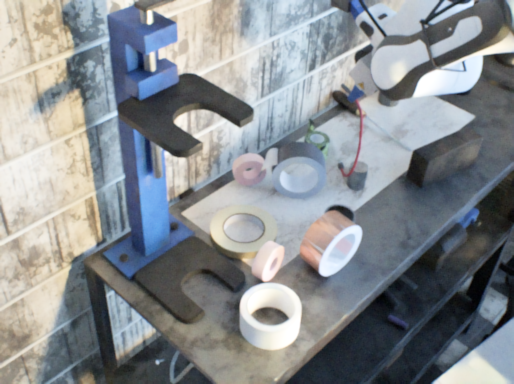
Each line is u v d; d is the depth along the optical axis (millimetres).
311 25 1414
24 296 1166
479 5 839
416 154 1362
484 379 1068
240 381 1018
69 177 1104
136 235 1172
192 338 1074
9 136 972
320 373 1471
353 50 1601
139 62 940
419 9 1014
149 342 1567
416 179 1389
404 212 1331
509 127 1579
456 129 1561
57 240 1158
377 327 1575
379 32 1105
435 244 1717
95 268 1179
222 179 1383
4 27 878
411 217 1320
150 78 925
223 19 1195
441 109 1623
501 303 2292
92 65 1022
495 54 1890
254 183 1367
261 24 1284
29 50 925
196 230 1264
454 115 1606
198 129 1300
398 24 1067
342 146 1489
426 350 1984
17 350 1224
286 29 1353
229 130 1380
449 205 1353
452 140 1400
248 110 927
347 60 1603
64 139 1054
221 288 1157
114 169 1177
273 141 1534
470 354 1103
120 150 1164
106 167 1159
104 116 1094
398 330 1571
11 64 914
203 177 1395
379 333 1562
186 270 1167
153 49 885
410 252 1246
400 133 1538
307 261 1168
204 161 1369
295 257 1222
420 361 1953
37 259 1144
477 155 1488
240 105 936
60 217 1135
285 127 1542
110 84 1069
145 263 1180
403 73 953
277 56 1377
